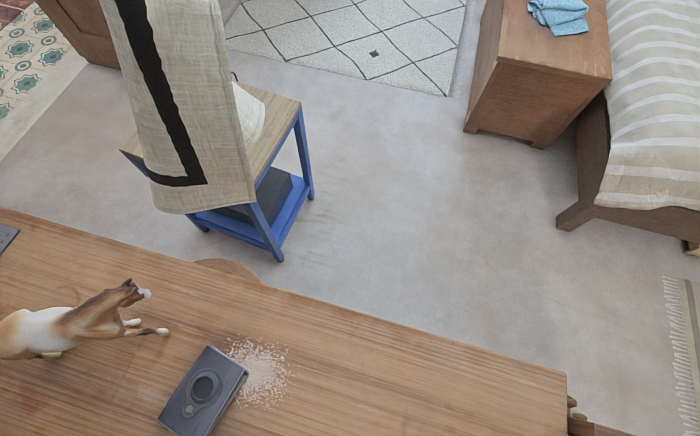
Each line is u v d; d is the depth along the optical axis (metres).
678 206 1.107
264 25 1.913
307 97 1.695
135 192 1.433
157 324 0.494
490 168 1.535
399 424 0.447
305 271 1.301
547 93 1.309
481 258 1.343
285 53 1.818
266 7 1.988
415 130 1.620
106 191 1.432
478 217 1.423
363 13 1.984
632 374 1.170
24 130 1.560
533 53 1.227
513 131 1.528
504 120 1.486
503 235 1.390
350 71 1.772
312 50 1.836
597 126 1.298
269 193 1.166
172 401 0.433
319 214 1.410
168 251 1.322
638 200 1.025
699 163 0.940
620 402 1.131
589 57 1.225
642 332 1.233
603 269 1.336
